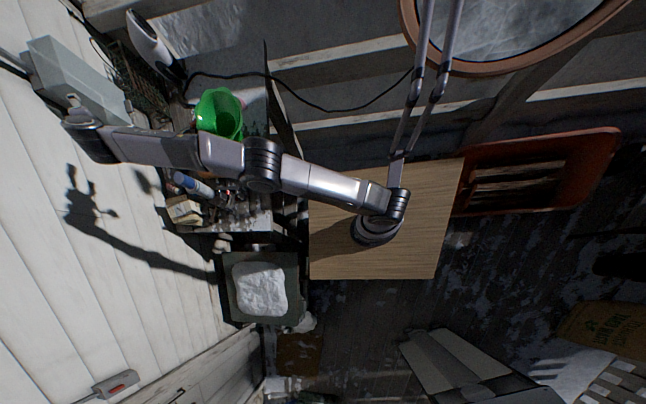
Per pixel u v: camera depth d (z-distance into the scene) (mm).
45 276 507
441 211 765
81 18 504
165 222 810
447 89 836
